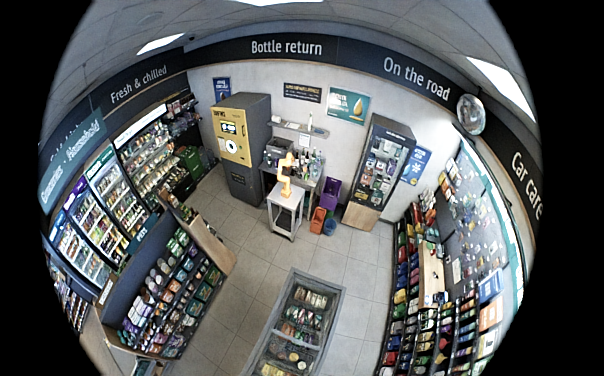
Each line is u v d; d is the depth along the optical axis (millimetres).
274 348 1092
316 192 3219
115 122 1546
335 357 1413
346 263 2432
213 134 3632
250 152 2383
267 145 2667
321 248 2637
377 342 1464
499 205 523
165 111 2190
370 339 1523
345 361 1348
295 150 2895
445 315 715
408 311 1345
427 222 1783
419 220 2082
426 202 1999
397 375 749
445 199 1715
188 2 480
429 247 1553
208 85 2812
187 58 2528
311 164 2772
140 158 2046
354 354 1404
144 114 1832
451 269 1130
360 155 2435
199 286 1629
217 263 1877
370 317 1767
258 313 1879
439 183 1830
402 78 1482
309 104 2316
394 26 854
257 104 2179
